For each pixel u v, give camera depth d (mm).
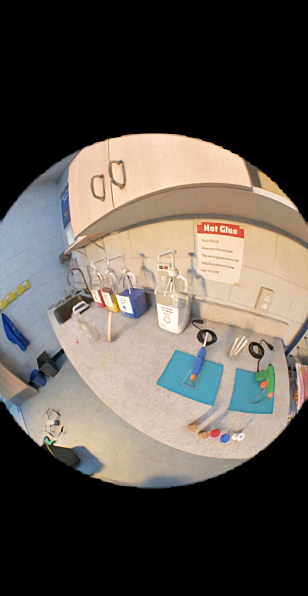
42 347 1074
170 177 113
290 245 138
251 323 421
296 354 258
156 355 438
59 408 657
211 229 343
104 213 242
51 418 484
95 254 828
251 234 252
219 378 303
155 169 105
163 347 468
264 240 226
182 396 284
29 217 389
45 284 1027
